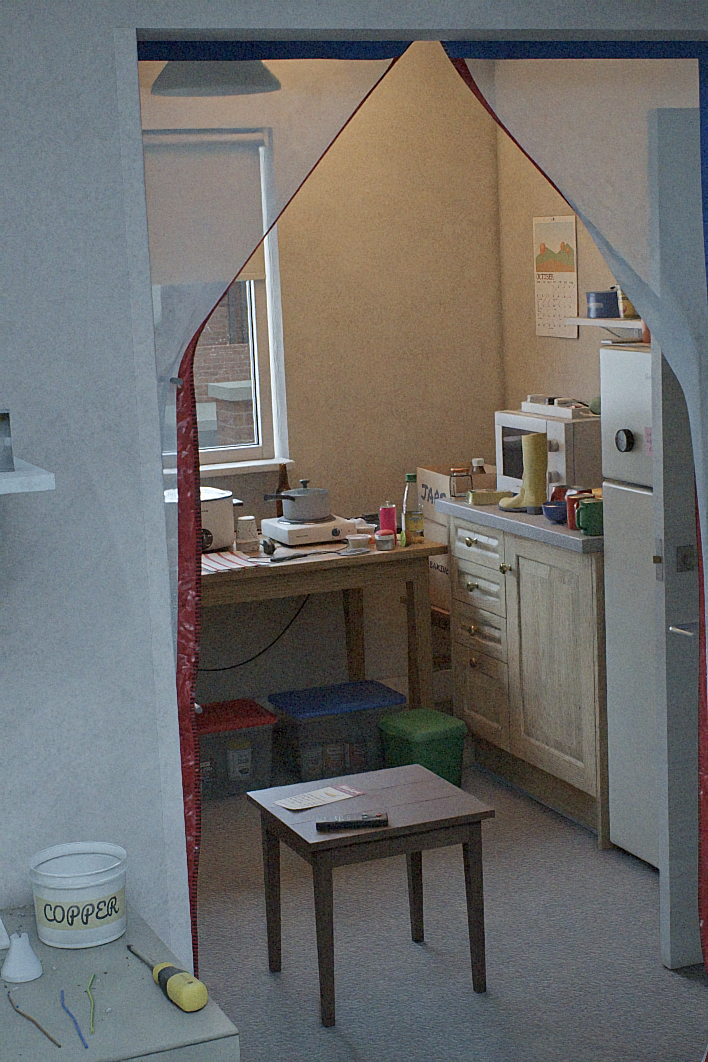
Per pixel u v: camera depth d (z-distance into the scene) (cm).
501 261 670.2
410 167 651.6
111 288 235.3
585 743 517.0
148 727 245.4
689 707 422.4
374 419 659.3
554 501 532.1
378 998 422.8
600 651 505.7
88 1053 196.3
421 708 592.0
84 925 224.6
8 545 234.4
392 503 666.6
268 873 435.0
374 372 656.8
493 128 662.5
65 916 224.3
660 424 409.9
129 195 234.5
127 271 235.8
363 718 657.8
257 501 645.6
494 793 571.5
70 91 229.8
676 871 427.3
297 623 658.0
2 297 229.9
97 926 225.3
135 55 232.3
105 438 237.6
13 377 231.8
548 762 539.2
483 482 622.8
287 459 646.5
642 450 472.3
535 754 546.5
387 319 656.0
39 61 227.8
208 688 647.7
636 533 479.4
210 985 434.3
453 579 587.2
